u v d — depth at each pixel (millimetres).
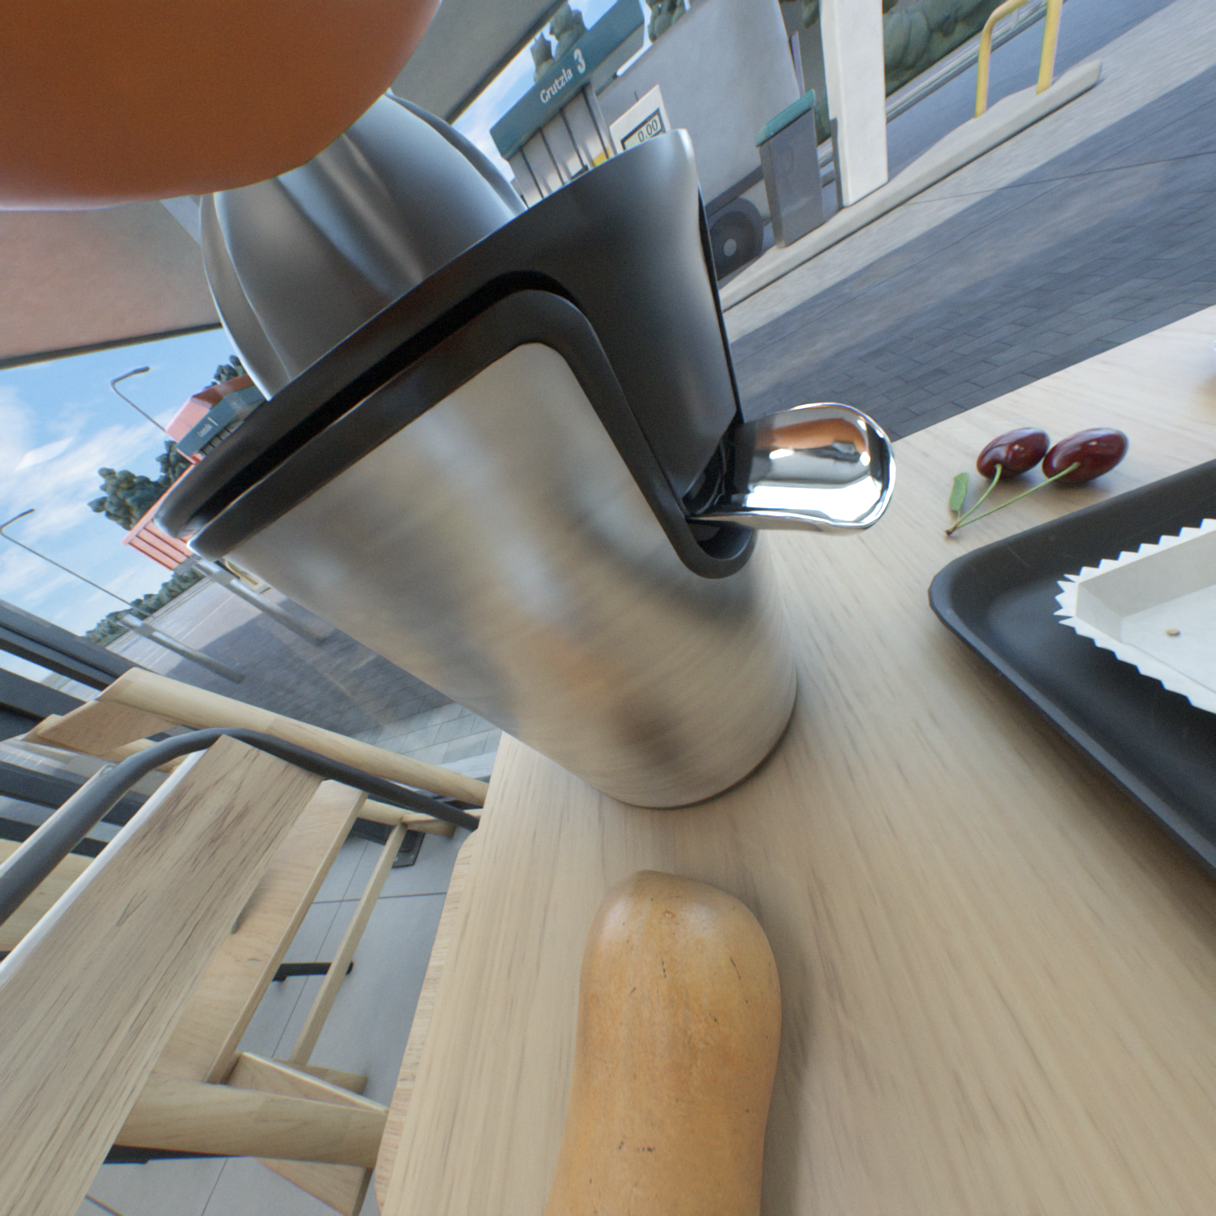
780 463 101
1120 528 156
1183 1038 88
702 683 118
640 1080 88
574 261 55
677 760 139
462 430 59
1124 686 129
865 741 159
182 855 366
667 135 63
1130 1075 88
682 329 74
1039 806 123
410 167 71
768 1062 93
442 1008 170
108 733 526
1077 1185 83
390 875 1199
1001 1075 96
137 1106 364
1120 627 139
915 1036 106
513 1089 140
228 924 379
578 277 56
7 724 679
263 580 87
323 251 70
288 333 76
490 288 54
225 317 83
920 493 232
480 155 87
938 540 205
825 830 146
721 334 94
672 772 145
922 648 172
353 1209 468
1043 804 123
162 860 355
